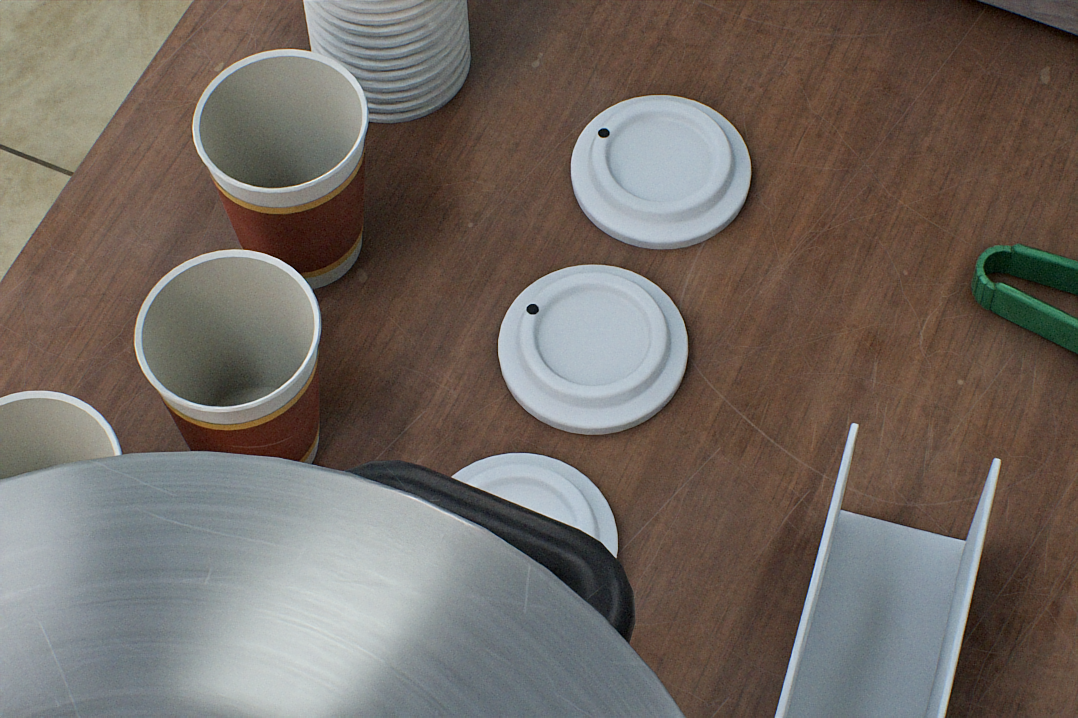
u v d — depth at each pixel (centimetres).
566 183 100.2
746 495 91.7
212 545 42.8
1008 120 101.8
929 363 95.0
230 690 40.5
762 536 90.7
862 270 97.5
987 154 100.8
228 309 90.1
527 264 97.9
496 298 97.0
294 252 94.0
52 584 42.3
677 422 93.6
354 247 96.8
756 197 99.6
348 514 43.5
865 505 91.4
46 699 40.4
